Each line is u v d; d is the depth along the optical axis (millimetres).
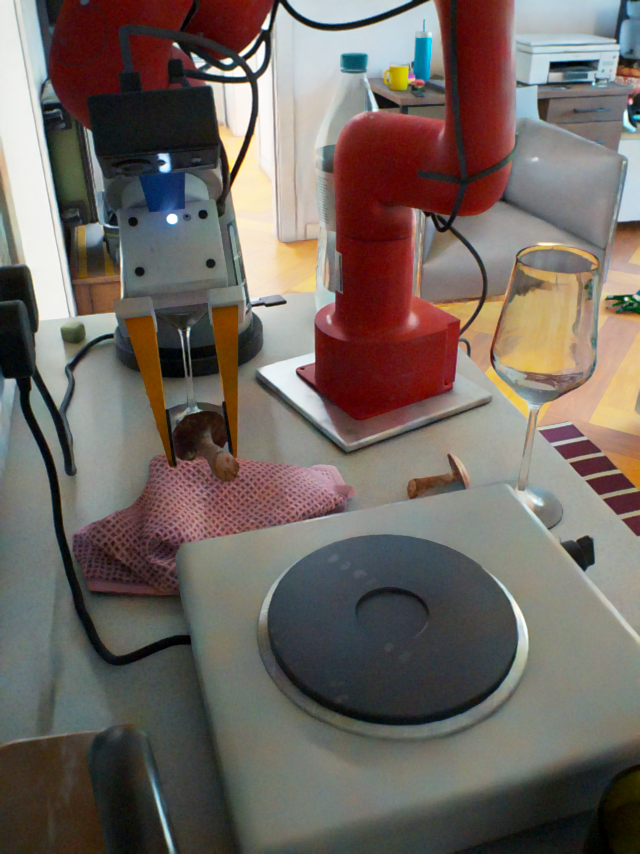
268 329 1025
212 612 510
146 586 618
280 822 389
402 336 809
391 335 809
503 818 418
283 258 3778
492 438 802
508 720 439
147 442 799
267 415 842
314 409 833
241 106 5950
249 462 695
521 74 3492
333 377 832
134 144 416
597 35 3856
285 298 1112
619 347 2957
